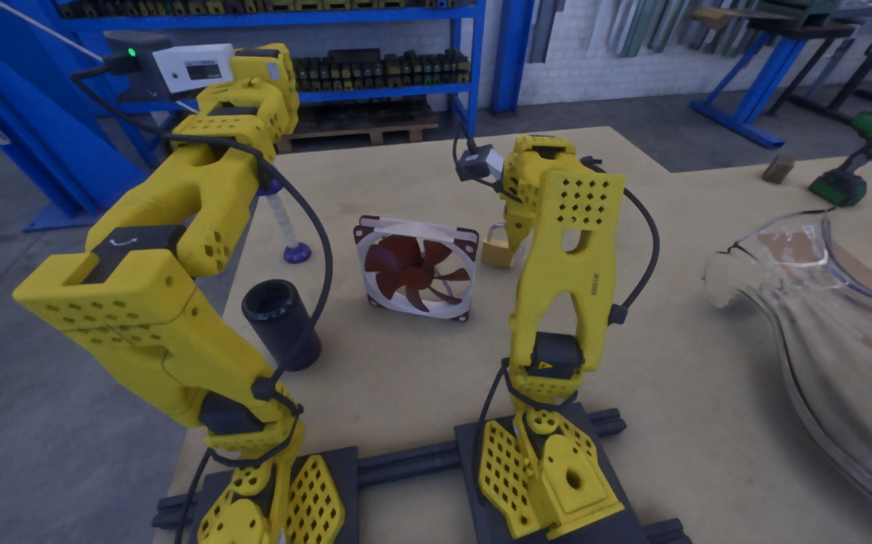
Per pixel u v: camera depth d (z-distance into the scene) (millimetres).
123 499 1043
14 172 2415
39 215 2026
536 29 2804
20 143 1755
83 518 1010
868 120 890
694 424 356
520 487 279
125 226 167
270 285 359
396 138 2793
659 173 713
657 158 2553
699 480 320
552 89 3233
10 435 1174
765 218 932
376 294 448
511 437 306
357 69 2197
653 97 3447
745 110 2754
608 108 3243
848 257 806
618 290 486
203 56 263
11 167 2465
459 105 2901
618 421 339
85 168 1868
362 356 413
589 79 3226
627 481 320
